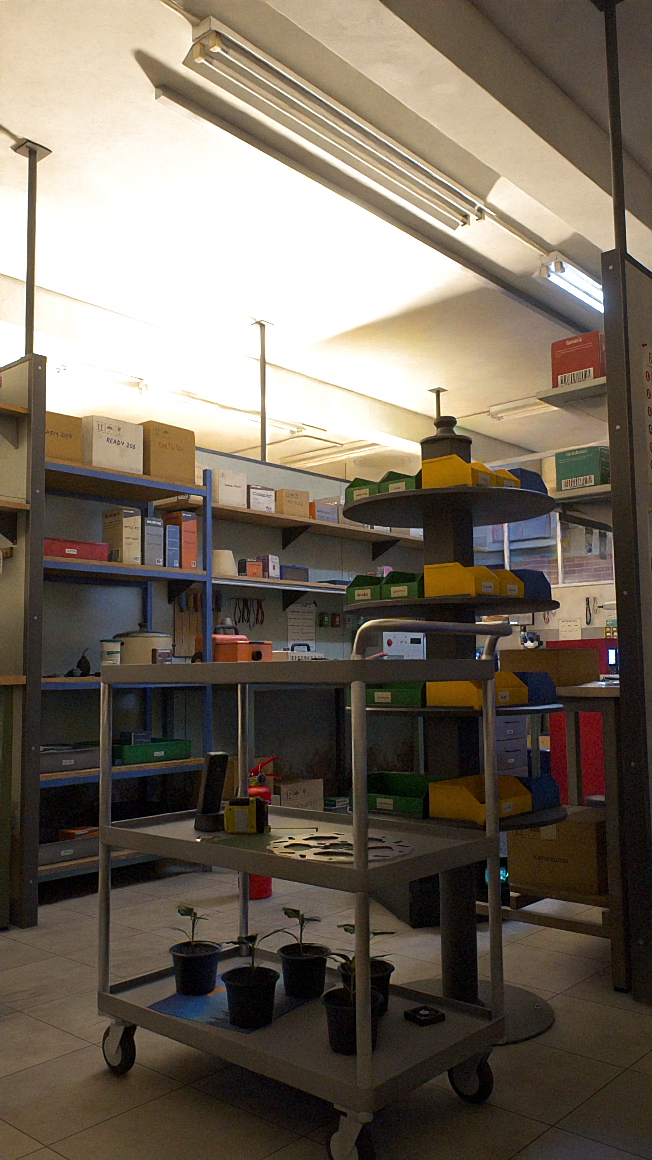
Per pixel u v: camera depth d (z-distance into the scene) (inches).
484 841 71.87
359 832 61.53
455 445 95.55
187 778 179.03
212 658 166.02
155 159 139.86
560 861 105.16
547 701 93.88
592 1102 72.34
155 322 204.90
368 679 62.82
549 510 96.22
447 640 93.68
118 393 256.52
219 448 321.03
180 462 162.83
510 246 170.16
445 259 171.44
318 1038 70.45
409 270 179.85
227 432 299.73
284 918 127.33
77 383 247.23
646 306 105.37
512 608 92.79
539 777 91.89
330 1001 69.60
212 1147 66.21
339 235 165.02
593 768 213.67
